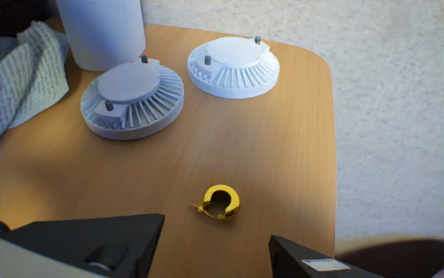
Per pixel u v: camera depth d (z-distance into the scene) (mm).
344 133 333
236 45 207
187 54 232
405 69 244
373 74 262
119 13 187
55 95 174
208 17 273
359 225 487
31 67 170
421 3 192
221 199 138
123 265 53
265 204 136
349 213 465
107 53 203
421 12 198
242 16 262
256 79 191
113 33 194
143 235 76
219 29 280
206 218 130
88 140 162
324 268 74
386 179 371
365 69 261
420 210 401
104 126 159
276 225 128
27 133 164
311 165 154
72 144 159
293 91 201
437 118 269
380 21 220
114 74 177
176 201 136
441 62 222
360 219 470
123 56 213
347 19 230
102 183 141
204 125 174
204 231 125
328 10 230
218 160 155
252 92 190
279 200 138
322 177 148
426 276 613
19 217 122
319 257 86
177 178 146
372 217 455
